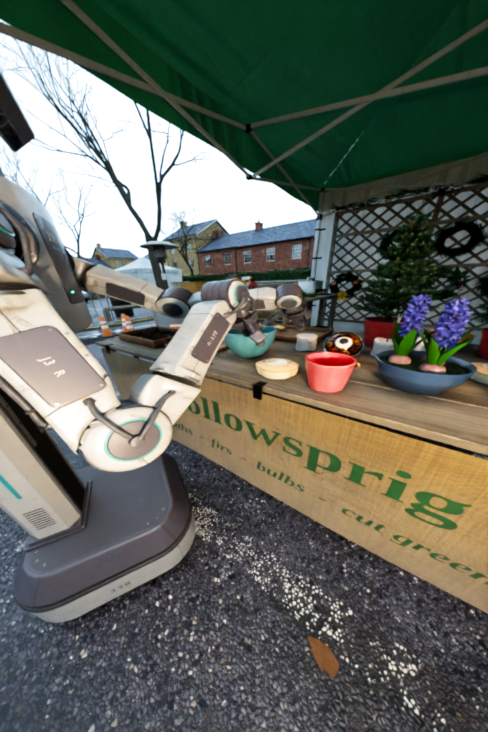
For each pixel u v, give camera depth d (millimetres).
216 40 1006
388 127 1787
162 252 4914
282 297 553
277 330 1147
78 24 806
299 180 2201
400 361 511
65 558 542
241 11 931
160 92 1025
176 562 654
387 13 1069
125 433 237
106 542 574
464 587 466
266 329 812
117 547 567
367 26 1094
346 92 1421
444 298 2253
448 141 1813
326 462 532
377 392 507
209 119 1293
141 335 1081
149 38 954
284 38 1053
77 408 229
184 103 1134
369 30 1115
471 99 1505
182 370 299
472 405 446
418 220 650
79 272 548
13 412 467
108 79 910
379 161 2097
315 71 1237
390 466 437
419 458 399
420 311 456
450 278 2155
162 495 697
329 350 739
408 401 466
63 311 358
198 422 814
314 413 492
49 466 546
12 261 217
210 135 1322
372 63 1286
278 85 1263
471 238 1975
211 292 368
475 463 352
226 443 768
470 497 376
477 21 1189
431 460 389
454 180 1999
